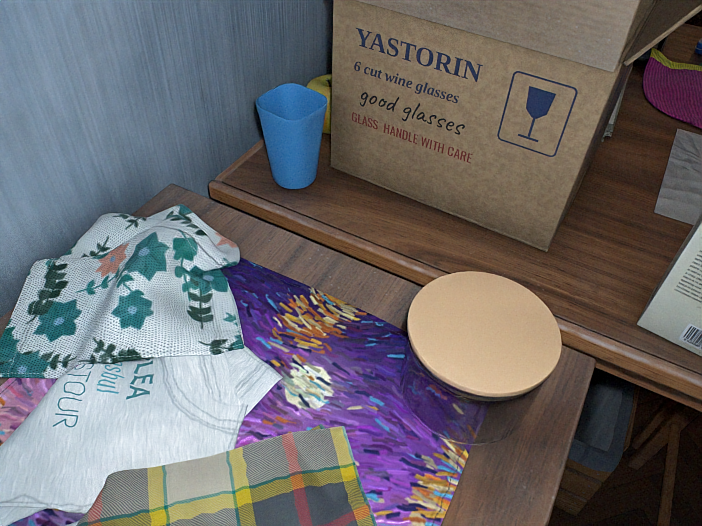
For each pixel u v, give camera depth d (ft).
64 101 1.603
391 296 1.687
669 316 1.699
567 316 1.796
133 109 1.841
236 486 1.258
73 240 1.822
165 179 2.108
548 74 1.612
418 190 2.114
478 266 1.930
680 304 1.654
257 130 2.534
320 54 2.780
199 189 2.316
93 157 1.769
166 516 1.200
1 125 1.464
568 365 1.545
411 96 1.884
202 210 1.913
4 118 1.464
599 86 1.562
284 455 1.302
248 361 1.488
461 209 2.066
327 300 1.662
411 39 1.760
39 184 1.631
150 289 1.535
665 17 1.547
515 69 1.652
